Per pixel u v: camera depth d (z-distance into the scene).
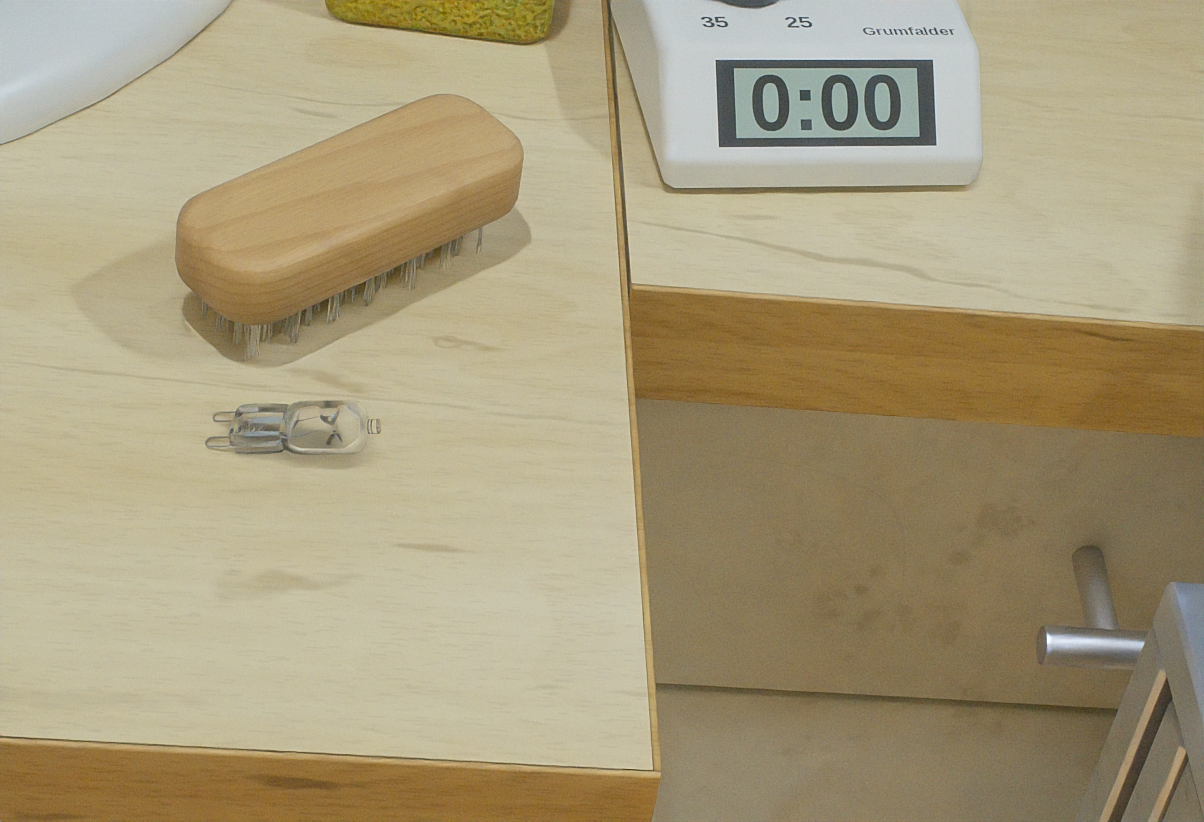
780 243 0.785
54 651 0.645
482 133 0.746
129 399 0.706
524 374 0.733
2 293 0.728
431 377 0.727
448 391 0.724
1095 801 0.754
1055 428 0.841
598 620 0.675
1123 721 0.735
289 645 0.656
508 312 0.749
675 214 0.787
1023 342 0.782
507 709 0.651
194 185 0.768
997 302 0.779
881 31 0.804
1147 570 0.885
